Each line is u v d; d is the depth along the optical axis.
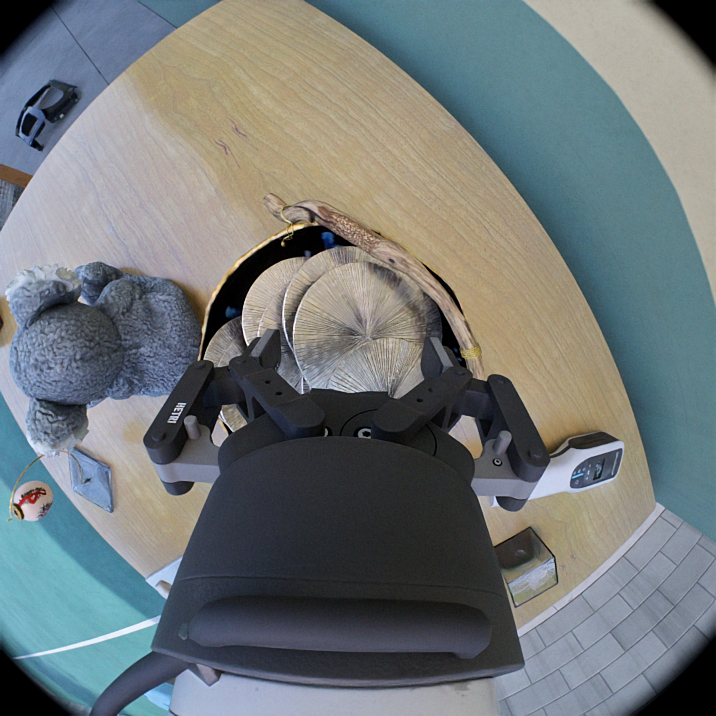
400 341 0.222
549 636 1.235
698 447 0.276
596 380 0.351
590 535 0.393
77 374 0.173
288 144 0.300
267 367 0.153
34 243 0.295
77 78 0.818
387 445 0.059
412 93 0.294
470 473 0.086
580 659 0.933
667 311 0.249
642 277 0.263
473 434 0.352
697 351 0.225
